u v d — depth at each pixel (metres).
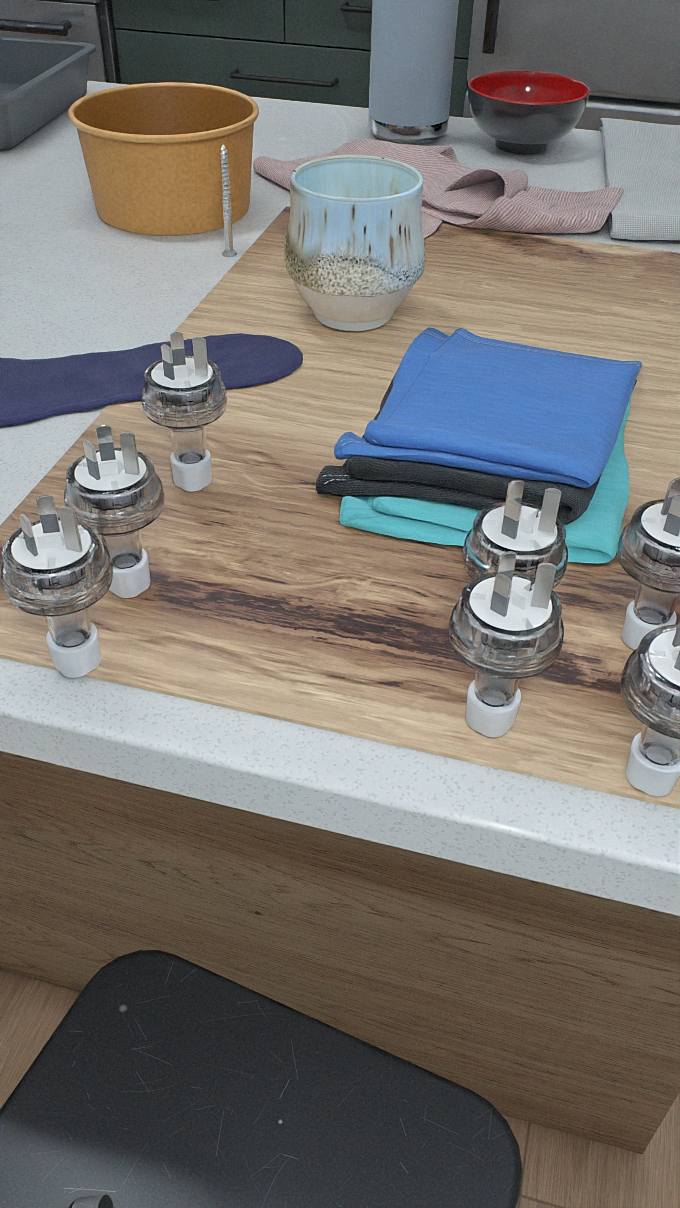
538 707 0.412
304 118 1.033
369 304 0.636
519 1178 0.520
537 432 0.525
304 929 1.011
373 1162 0.523
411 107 0.940
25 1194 0.509
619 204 0.837
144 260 0.753
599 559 0.481
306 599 0.461
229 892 1.004
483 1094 1.143
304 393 0.603
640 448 0.563
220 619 0.449
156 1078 0.553
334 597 0.462
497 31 1.837
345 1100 0.546
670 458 0.556
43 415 0.579
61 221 0.809
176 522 0.503
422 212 0.829
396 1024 1.090
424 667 0.429
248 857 0.951
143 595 0.461
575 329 0.674
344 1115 0.540
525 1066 1.072
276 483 0.531
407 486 0.506
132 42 2.153
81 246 0.771
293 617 0.451
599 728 0.404
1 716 0.411
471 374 0.574
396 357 0.639
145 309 0.690
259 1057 0.563
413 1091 0.550
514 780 0.386
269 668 0.426
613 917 0.855
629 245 0.792
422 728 0.402
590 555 0.483
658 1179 1.116
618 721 0.407
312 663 0.429
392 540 0.495
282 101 1.079
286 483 0.531
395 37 0.906
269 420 0.579
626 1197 1.101
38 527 0.391
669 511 0.390
